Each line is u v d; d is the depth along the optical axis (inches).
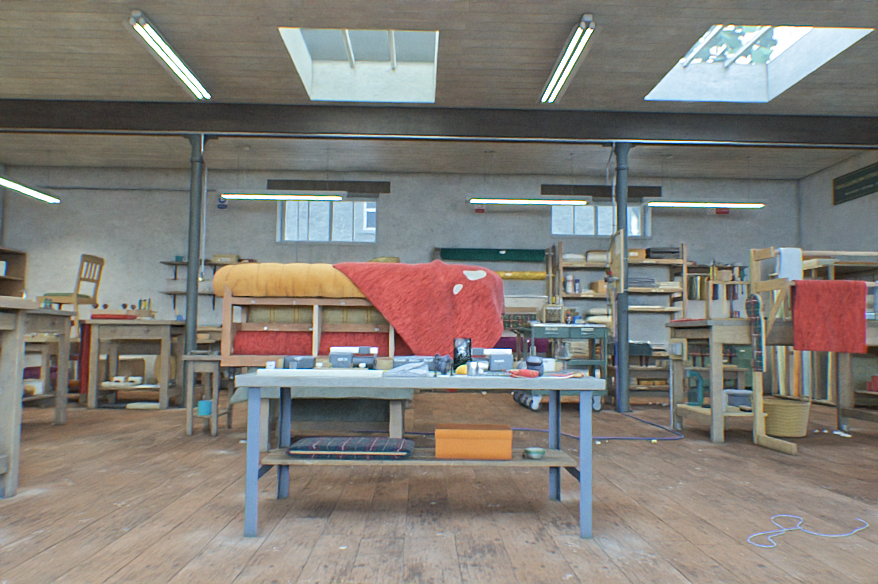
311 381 91.21
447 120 260.45
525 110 261.53
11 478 111.25
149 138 306.03
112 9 185.12
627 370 258.41
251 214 359.09
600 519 102.08
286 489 113.57
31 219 355.83
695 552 86.66
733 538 93.04
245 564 80.04
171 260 356.34
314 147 317.34
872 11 181.15
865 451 169.57
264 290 155.90
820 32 217.81
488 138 258.99
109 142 313.05
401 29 195.00
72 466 138.22
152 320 246.94
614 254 263.84
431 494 117.11
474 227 361.80
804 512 107.75
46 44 207.91
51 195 328.44
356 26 193.46
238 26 194.42
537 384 91.99
